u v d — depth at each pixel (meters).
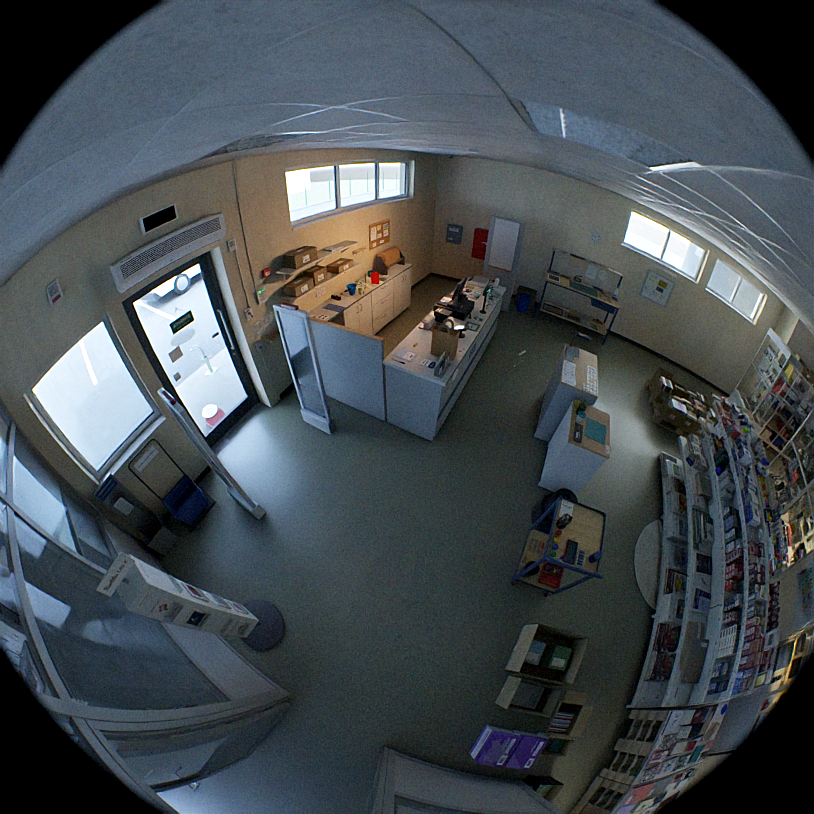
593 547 1.699
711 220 0.946
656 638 1.472
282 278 2.989
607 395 4.006
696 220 1.424
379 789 0.569
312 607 2.061
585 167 1.622
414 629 1.983
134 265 1.304
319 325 2.994
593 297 4.555
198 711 0.569
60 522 0.813
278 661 1.669
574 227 4.453
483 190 4.832
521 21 0.103
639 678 1.318
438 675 1.694
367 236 4.040
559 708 1.333
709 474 2.207
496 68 0.286
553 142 0.988
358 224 3.730
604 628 1.811
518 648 1.691
